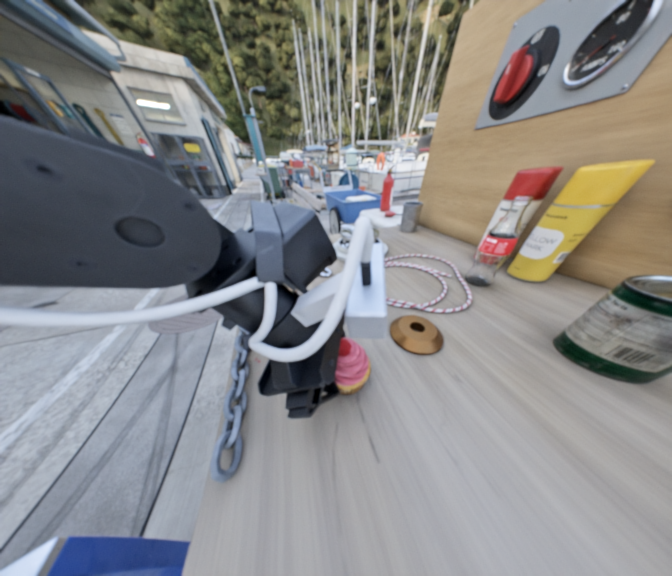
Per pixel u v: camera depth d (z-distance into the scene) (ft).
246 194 24.161
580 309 1.193
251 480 0.608
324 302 0.493
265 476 0.612
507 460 0.637
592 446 0.679
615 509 0.584
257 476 0.614
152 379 3.848
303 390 0.593
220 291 0.403
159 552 1.402
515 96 1.542
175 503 2.540
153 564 1.355
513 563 0.507
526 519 0.554
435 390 0.801
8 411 3.631
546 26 1.427
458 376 0.850
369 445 0.659
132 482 2.731
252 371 0.896
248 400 0.791
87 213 0.276
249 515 0.559
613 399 0.795
